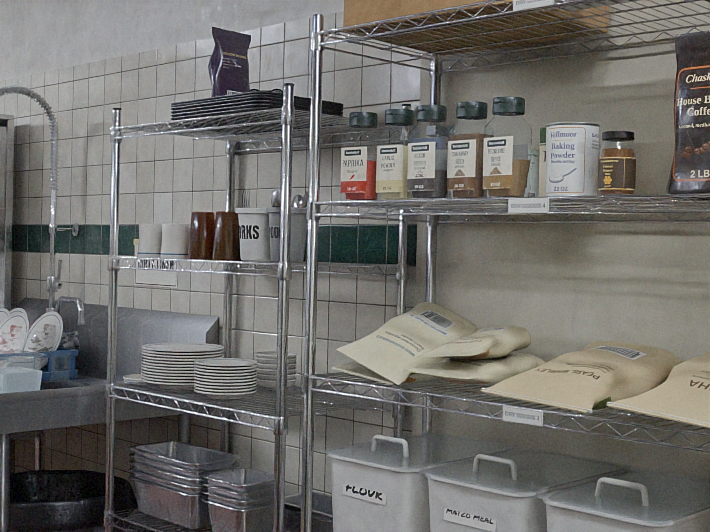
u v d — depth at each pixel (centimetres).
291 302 308.5
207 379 271.0
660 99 226.2
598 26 221.8
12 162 414.5
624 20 232.4
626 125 232.0
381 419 283.2
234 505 263.9
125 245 369.2
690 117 180.6
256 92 261.4
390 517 223.2
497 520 203.3
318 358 300.4
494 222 254.2
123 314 365.4
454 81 266.1
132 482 365.6
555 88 245.0
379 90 284.2
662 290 225.8
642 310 229.1
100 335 370.7
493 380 217.4
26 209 418.7
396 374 226.4
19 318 363.0
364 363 229.9
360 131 287.1
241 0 325.3
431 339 235.4
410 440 251.1
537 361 227.3
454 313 245.4
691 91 181.1
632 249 230.8
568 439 242.1
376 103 285.0
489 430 257.9
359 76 289.5
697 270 220.1
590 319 238.2
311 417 237.4
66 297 373.4
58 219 401.2
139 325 353.8
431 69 264.9
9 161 413.5
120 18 372.3
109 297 295.0
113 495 296.7
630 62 231.3
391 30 232.5
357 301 289.7
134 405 310.1
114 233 294.5
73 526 303.6
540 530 204.8
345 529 233.0
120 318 364.3
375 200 222.8
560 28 225.8
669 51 224.8
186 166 344.5
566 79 242.9
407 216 273.8
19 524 301.5
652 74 227.6
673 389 186.1
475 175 212.5
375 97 285.3
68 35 397.1
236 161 326.5
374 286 285.2
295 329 307.2
